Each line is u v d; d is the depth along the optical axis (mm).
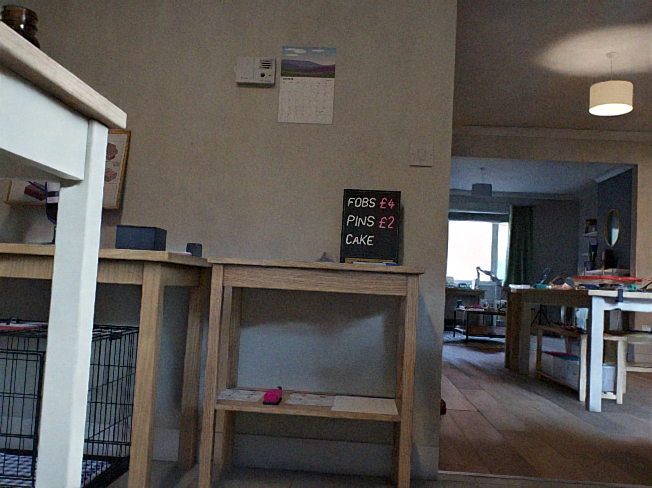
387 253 2238
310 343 2329
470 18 4329
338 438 2299
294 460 2289
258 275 1958
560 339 10336
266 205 2374
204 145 2404
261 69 2382
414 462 2262
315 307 2337
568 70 5215
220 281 1956
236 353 2256
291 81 2396
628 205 8516
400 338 2224
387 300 2322
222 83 2416
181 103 2421
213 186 2392
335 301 2333
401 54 2380
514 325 5683
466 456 2620
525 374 5468
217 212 2384
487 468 2457
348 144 2370
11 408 2383
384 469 2267
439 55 2371
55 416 668
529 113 6503
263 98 2402
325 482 2173
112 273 1805
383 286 1932
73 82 600
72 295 676
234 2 2435
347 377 2312
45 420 668
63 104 630
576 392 4580
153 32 2448
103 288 2392
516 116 6637
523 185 10760
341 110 2380
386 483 2201
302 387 2320
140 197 2406
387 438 2288
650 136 6989
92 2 2471
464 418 3414
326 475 2253
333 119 2380
